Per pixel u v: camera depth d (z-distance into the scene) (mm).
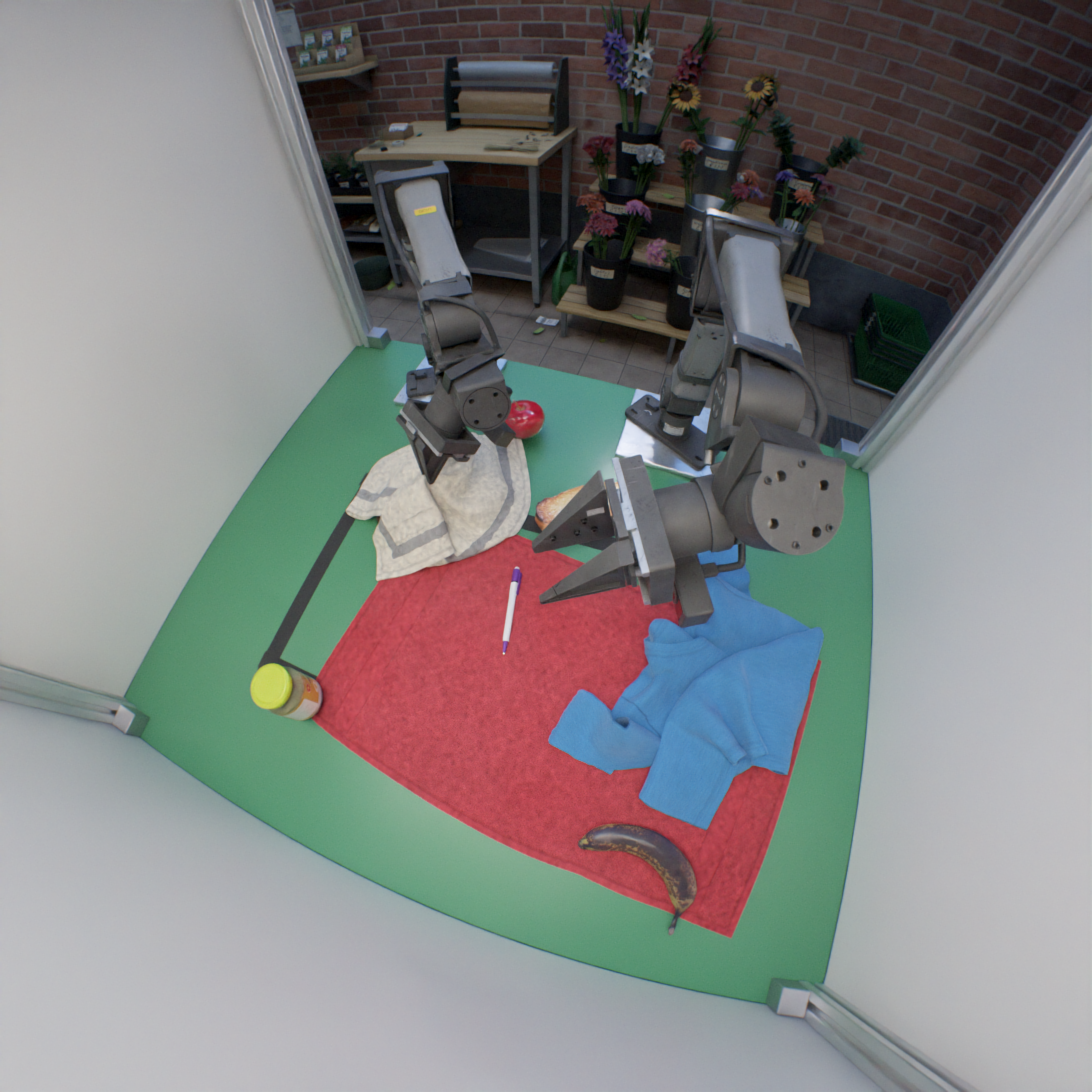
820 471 247
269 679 531
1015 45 955
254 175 569
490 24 1572
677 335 2050
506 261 2343
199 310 583
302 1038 194
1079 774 252
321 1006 232
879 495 760
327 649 666
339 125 2185
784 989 412
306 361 864
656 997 408
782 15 1231
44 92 268
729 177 1761
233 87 462
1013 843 288
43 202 321
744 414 312
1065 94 987
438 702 628
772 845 530
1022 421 417
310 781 572
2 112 244
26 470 404
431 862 528
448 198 547
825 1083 261
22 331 353
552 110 1798
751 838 533
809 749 589
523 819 554
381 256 2582
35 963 139
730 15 1297
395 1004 269
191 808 454
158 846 329
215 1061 148
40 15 226
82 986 145
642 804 561
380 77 1892
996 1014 222
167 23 337
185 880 302
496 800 565
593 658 659
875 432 751
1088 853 218
